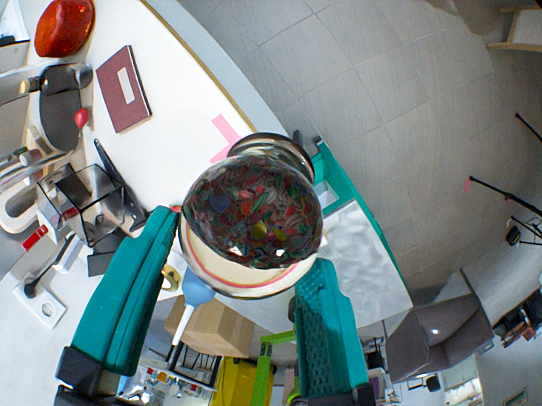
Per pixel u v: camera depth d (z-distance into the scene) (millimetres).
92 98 183
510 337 1356
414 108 693
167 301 2094
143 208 276
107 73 157
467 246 1038
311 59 680
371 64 635
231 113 184
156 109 189
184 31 523
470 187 809
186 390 4196
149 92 178
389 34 527
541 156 437
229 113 185
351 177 958
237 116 186
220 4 564
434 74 564
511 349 1163
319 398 61
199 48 565
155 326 2856
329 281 92
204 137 203
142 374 2057
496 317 1658
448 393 2516
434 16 380
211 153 212
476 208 865
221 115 187
